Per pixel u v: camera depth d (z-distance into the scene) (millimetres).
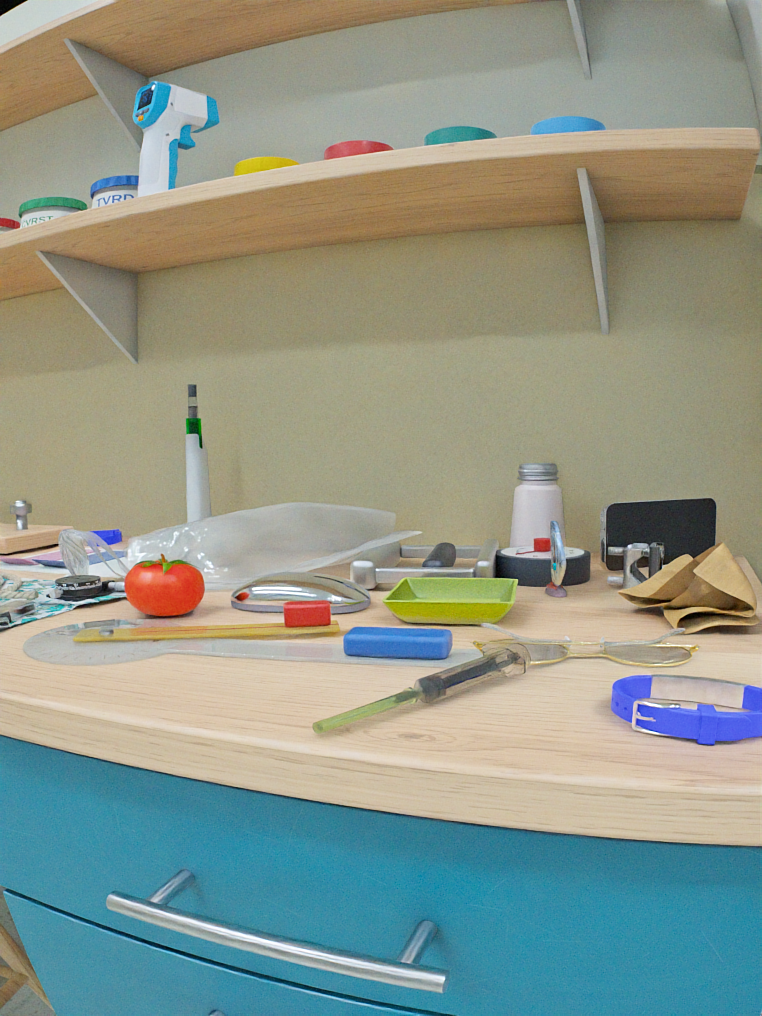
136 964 393
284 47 849
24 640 478
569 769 283
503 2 744
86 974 414
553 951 301
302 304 897
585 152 557
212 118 748
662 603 528
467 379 848
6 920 1116
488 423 849
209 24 775
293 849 336
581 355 804
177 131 713
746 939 272
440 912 316
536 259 801
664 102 722
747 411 756
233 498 969
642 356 783
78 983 421
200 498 892
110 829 374
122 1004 409
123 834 371
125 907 323
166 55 851
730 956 275
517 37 758
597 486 821
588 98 749
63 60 809
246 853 345
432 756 301
